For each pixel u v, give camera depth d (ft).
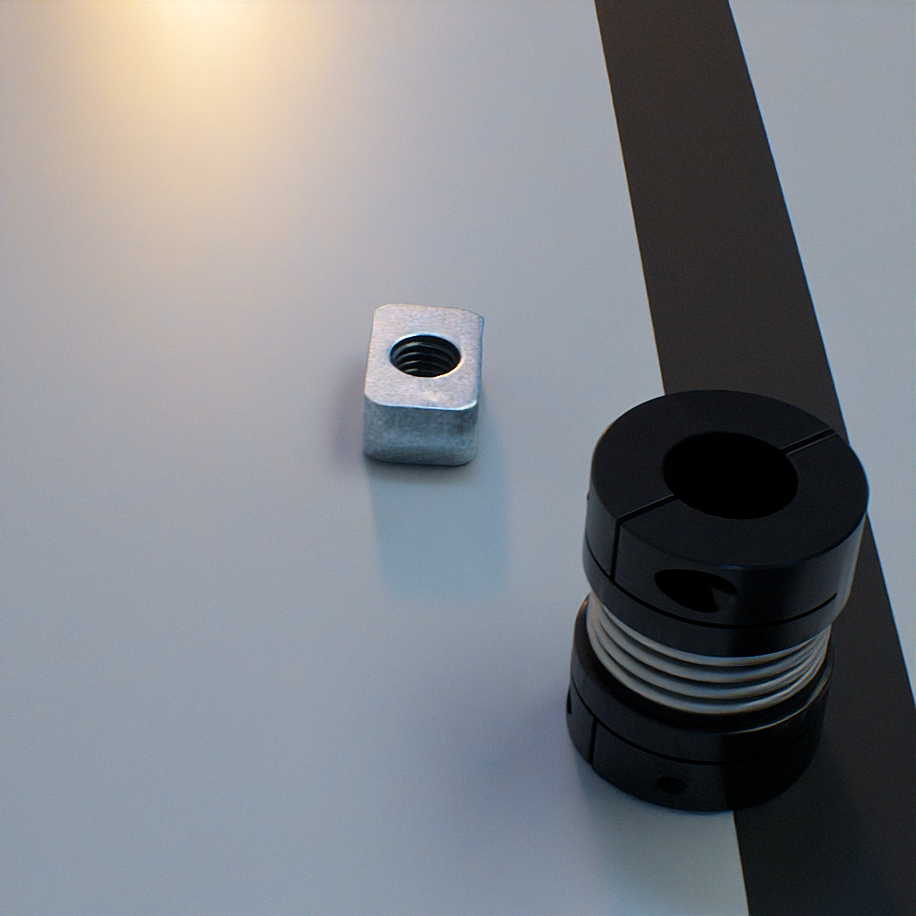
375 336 1.414
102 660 1.252
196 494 1.362
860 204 1.635
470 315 1.435
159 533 1.334
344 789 1.188
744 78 1.764
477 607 1.298
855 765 1.213
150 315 1.496
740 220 1.610
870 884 1.149
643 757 1.168
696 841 1.169
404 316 1.431
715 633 1.103
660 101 1.730
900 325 1.523
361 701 1.237
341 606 1.294
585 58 1.777
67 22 1.793
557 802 1.187
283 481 1.374
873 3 1.875
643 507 1.106
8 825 1.157
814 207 1.629
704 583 1.104
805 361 1.486
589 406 1.442
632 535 1.093
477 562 1.327
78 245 1.555
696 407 1.167
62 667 1.246
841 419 1.441
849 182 1.657
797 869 1.156
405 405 1.364
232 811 1.172
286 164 1.641
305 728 1.220
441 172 1.641
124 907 1.120
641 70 1.765
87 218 1.580
